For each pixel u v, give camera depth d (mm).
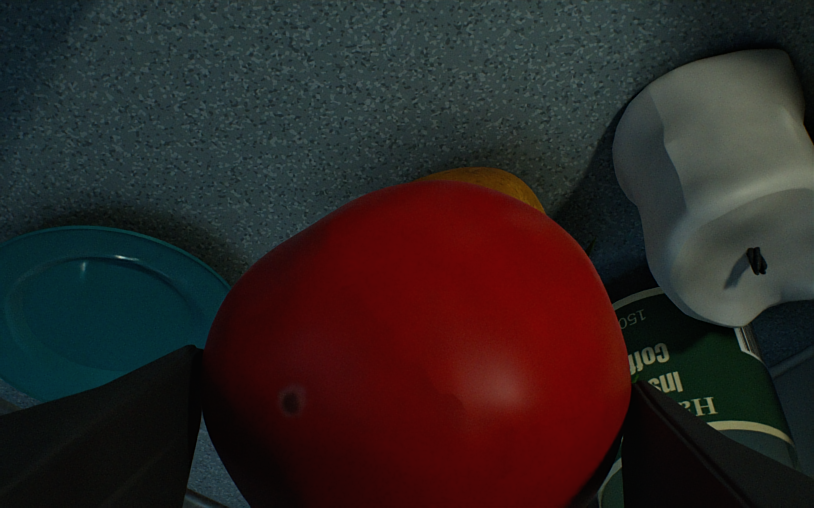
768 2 345
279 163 386
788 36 355
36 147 374
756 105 341
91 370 460
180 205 399
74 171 383
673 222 324
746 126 332
